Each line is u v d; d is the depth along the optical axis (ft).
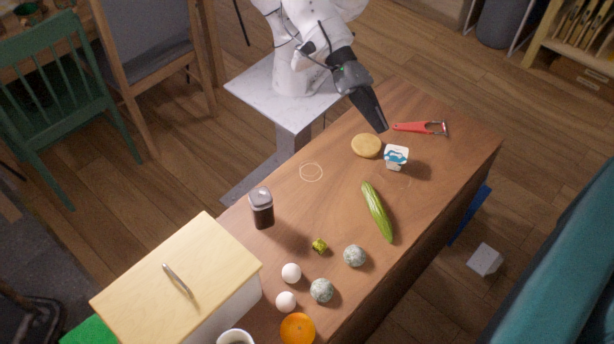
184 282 3.011
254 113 8.217
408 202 4.069
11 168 6.916
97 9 5.314
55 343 4.911
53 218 6.829
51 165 7.425
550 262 3.981
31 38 4.969
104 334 3.281
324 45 2.808
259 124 8.057
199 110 8.235
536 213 7.047
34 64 5.762
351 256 3.629
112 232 6.706
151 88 8.556
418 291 6.248
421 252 4.496
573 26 8.250
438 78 8.879
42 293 6.128
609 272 3.892
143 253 6.512
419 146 4.467
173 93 8.486
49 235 6.656
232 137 7.863
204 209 6.976
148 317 2.867
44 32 5.053
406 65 9.093
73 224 6.774
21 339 4.643
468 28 9.871
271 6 4.333
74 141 7.741
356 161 4.339
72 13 5.220
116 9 5.512
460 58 9.257
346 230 3.885
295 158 4.346
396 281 4.295
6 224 6.752
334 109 8.316
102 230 6.723
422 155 4.399
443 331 5.926
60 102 6.216
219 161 7.541
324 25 2.816
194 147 7.712
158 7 5.976
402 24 9.911
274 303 3.488
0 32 5.339
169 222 6.826
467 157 4.394
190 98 8.416
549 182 7.412
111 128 7.934
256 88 5.196
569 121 8.249
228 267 3.082
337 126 4.606
